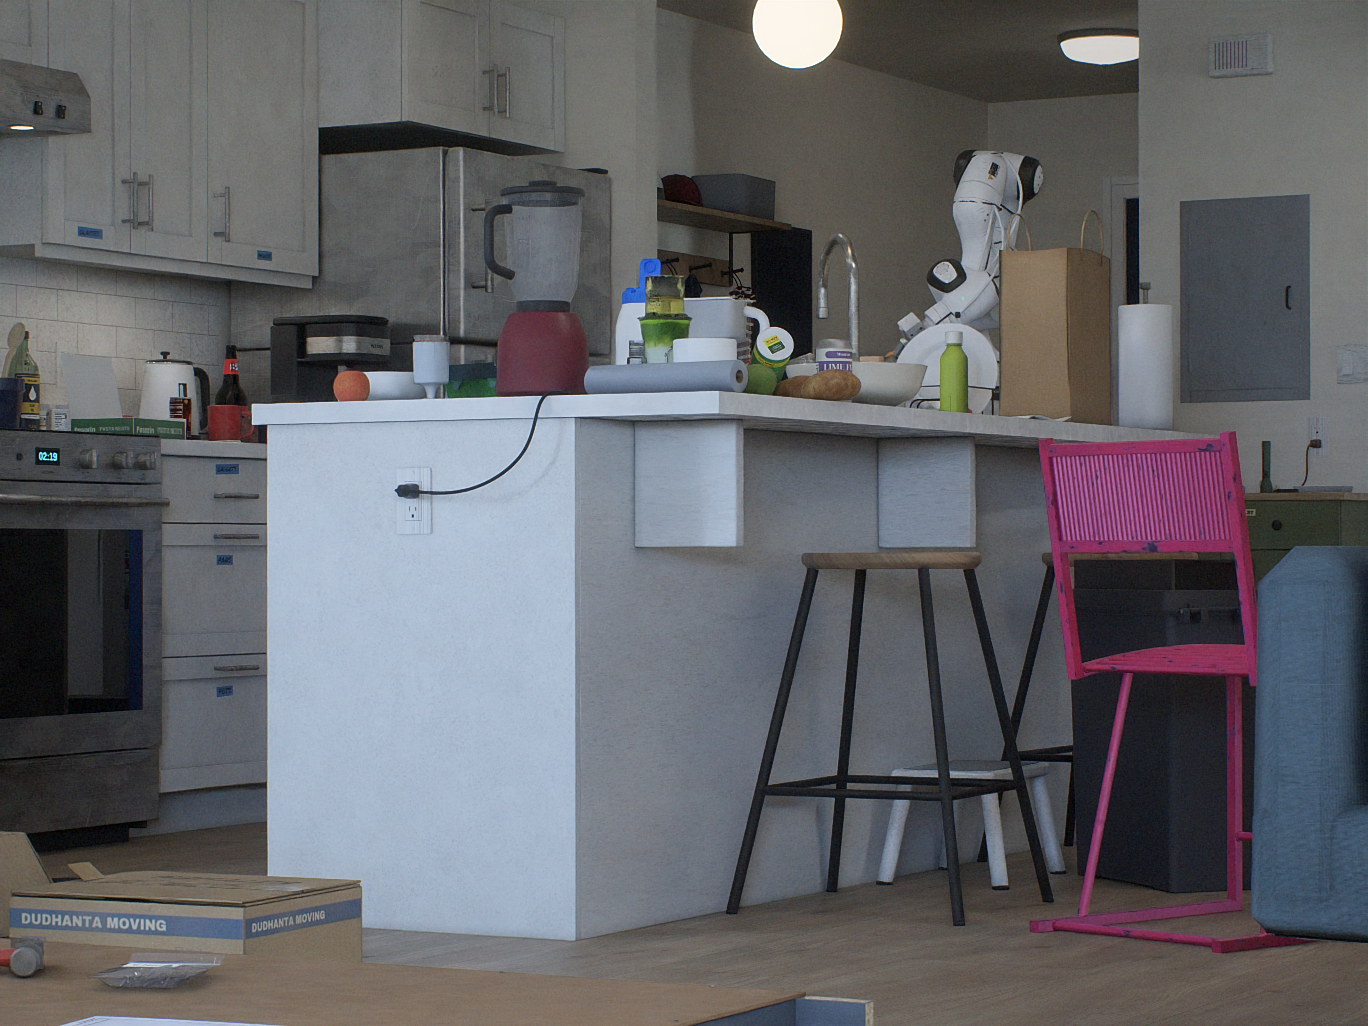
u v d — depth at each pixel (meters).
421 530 5.803
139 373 8.629
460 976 2.790
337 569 5.892
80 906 4.384
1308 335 9.901
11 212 7.872
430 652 5.798
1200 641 6.440
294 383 8.497
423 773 5.802
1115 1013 4.748
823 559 6.084
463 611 5.766
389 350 8.557
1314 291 9.896
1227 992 4.974
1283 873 3.934
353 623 5.874
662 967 5.289
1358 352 9.825
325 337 8.452
